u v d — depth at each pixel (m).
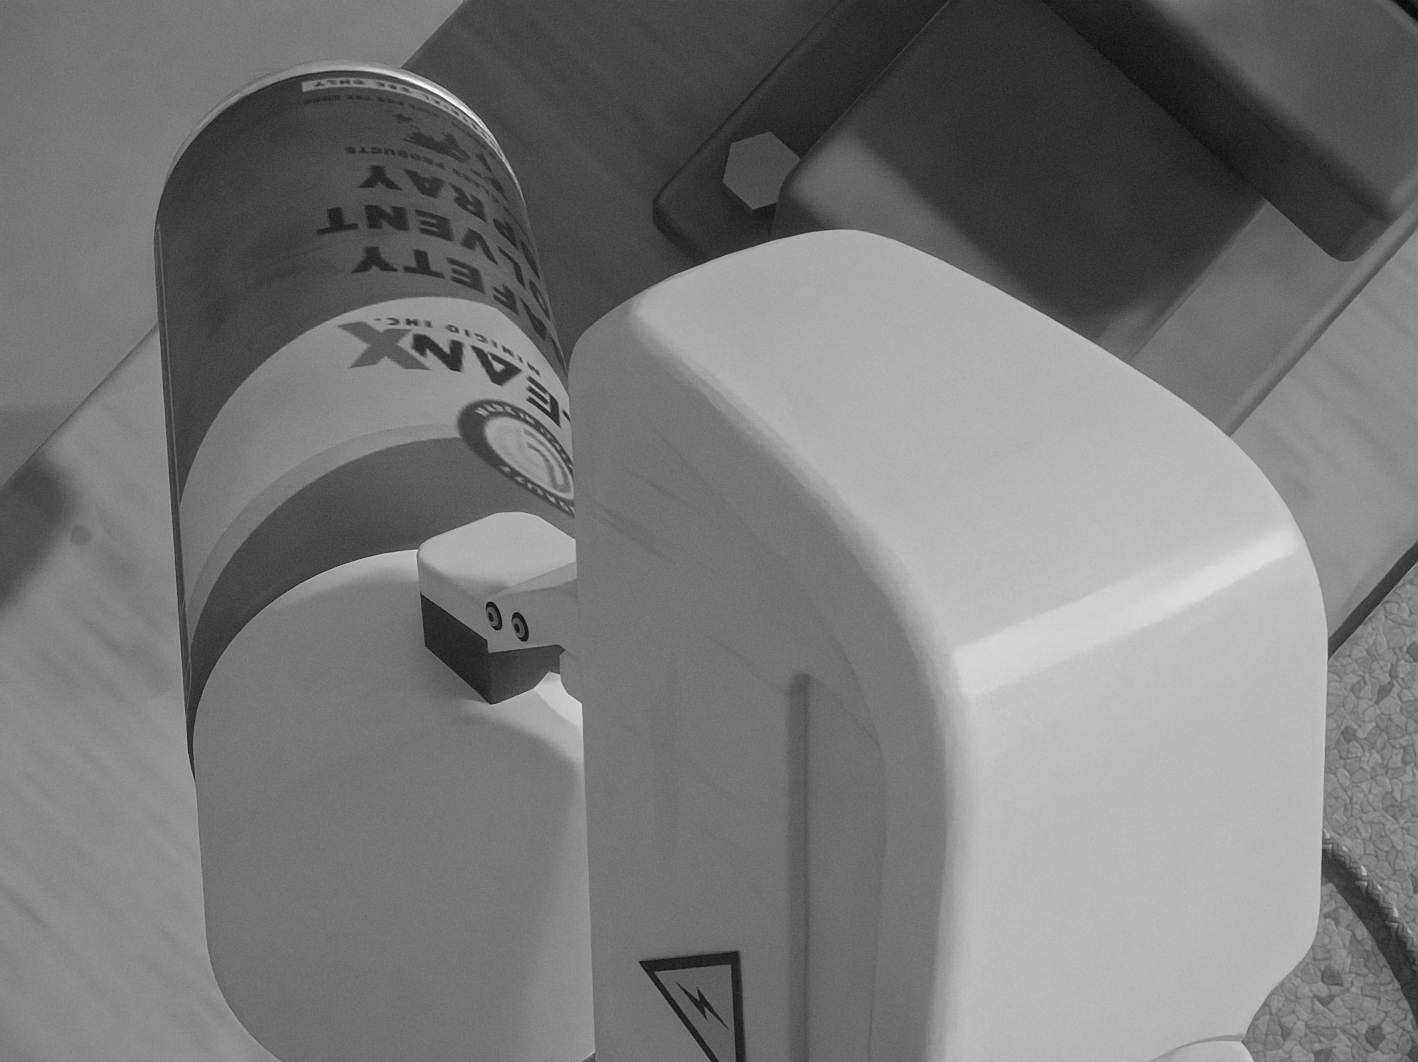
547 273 0.667
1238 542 0.343
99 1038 0.646
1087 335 0.592
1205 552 0.341
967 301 0.363
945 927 0.332
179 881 0.651
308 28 1.575
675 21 0.674
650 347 0.355
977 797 0.326
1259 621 0.344
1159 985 0.355
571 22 0.674
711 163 0.654
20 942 0.648
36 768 0.653
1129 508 0.339
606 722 0.386
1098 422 0.347
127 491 0.660
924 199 0.594
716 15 0.674
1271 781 0.354
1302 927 0.368
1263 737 0.350
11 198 1.562
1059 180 0.595
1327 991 0.649
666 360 0.353
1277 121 0.560
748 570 0.353
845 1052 0.374
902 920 0.335
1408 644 0.658
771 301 0.361
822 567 0.333
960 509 0.334
